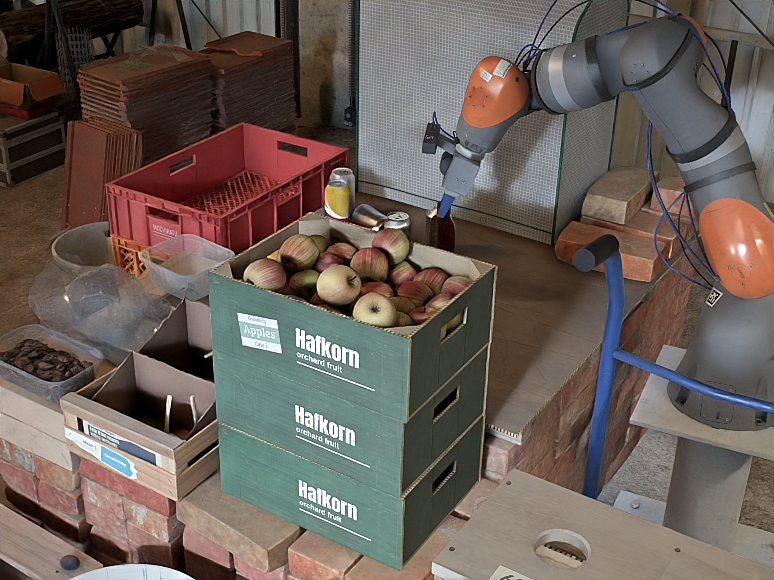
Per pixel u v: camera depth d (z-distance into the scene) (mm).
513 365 2272
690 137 2042
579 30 2535
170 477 2016
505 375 2237
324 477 1900
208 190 3288
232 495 2062
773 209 2098
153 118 4017
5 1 4925
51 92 4422
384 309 1711
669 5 4096
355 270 1895
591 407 2499
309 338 1781
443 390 1853
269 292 1789
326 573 1908
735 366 2176
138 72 3962
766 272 2029
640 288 2586
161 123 4064
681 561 1207
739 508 2391
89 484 2203
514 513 1273
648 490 2814
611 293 1590
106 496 2185
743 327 2164
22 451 2292
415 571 1896
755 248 2023
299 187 3049
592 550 1220
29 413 2215
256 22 5223
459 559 1202
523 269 2658
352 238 2036
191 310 2333
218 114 4292
